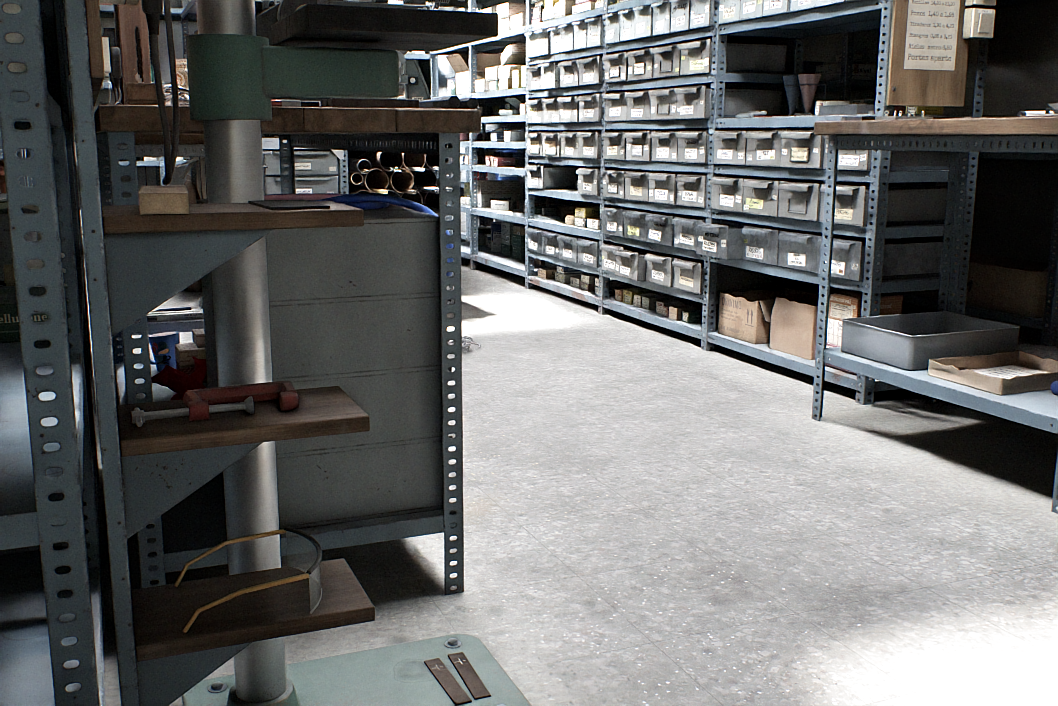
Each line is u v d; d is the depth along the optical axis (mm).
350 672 1613
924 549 2217
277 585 1222
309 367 1841
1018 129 2414
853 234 3397
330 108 1712
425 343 1914
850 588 2024
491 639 1816
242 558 1400
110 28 7147
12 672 1462
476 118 1808
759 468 2757
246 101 1277
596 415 3278
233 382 1352
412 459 1947
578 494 2553
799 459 2834
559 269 5711
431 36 1300
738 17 3884
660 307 4697
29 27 927
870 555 2184
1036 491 2582
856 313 3468
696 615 1908
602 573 2091
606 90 4919
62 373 990
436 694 1550
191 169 6659
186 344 3048
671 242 4430
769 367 3967
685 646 1792
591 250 5162
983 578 2071
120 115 1595
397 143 2192
